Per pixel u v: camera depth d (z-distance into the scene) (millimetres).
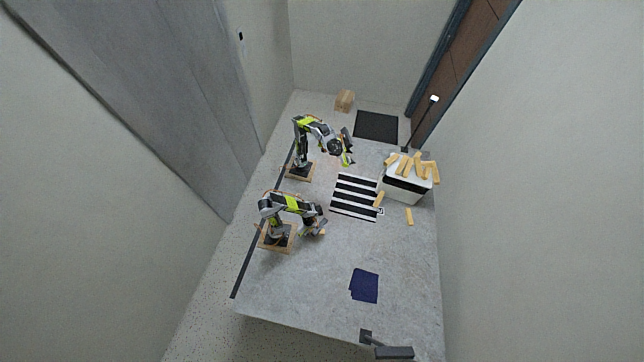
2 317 661
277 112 2694
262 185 2240
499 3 1390
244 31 1620
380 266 1167
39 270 725
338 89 3059
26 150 638
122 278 1039
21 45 588
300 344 1530
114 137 871
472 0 1792
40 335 765
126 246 1024
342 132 948
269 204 865
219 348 1497
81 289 867
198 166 1403
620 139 576
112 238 949
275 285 1092
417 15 2155
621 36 623
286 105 2964
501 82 1105
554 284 662
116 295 1026
